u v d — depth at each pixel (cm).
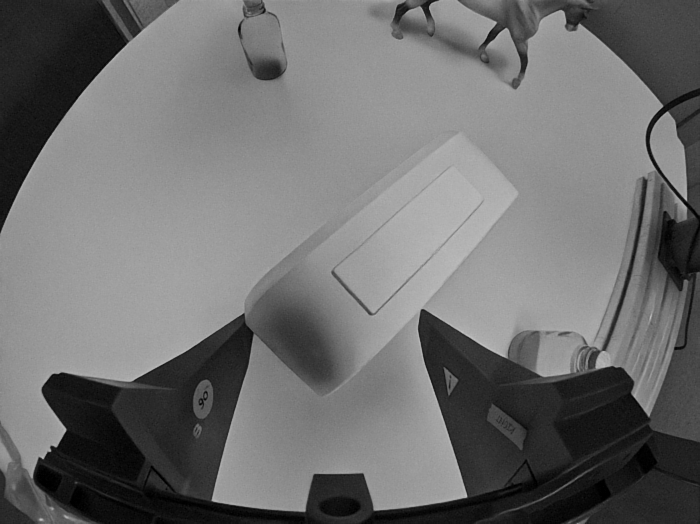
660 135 29.3
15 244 24.5
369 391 23.4
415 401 23.3
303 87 27.5
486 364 8.1
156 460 5.3
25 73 22.5
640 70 38.7
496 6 18.8
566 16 17.0
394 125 27.0
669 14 17.9
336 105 27.2
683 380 32.4
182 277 24.5
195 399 7.5
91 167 26.1
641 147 28.4
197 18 29.8
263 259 24.8
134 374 23.0
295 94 27.4
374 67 28.1
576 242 25.7
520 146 27.1
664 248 21.1
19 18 12.8
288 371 23.5
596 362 14.0
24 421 20.8
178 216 25.3
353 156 26.4
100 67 38.4
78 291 24.0
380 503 21.8
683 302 20.9
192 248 24.9
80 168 26.1
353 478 5.0
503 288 24.8
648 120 29.6
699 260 16.2
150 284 24.3
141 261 24.6
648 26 26.4
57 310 23.6
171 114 27.0
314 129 26.7
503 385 6.7
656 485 23.2
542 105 28.2
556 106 28.3
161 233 25.0
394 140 26.7
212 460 8.1
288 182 25.9
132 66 28.5
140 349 23.4
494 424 6.9
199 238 25.0
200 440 7.5
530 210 26.0
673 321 20.9
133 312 23.9
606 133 28.2
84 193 25.6
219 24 29.4
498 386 6.9
